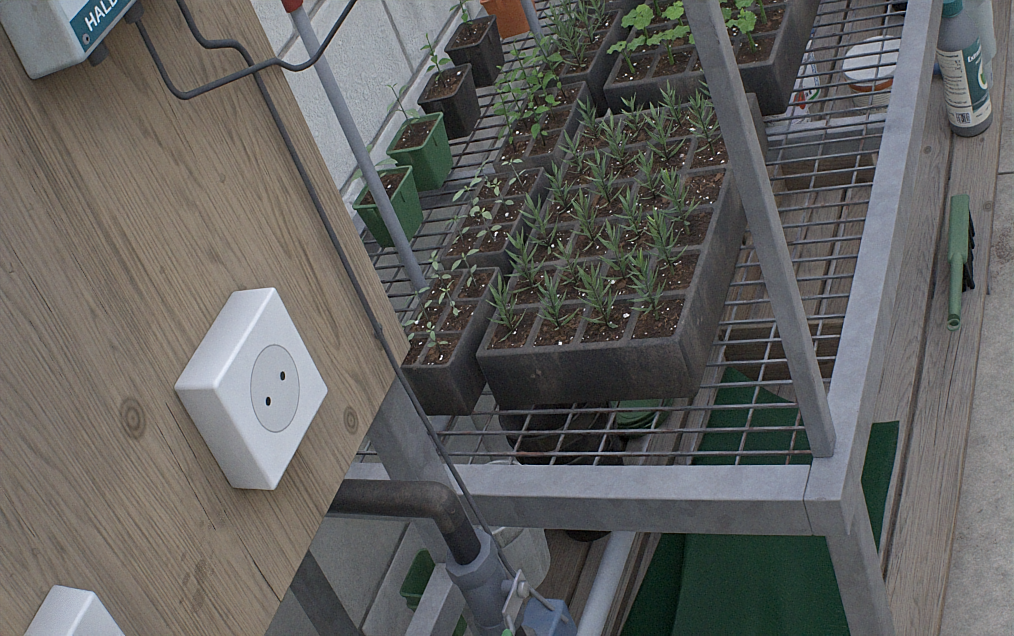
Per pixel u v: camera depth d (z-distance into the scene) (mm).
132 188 782
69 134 737
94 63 719
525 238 1397
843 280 2076
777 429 1082
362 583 1762
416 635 1082
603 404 1842
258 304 827
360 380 980
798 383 995
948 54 2114
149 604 778
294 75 1682
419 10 1942
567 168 1425
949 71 2135
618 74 1524
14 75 700
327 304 949
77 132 743
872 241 1192
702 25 838
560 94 1555
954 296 1836
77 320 738
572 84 1549
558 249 1321
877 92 1360
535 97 1558
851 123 1341
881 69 2231
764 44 1422
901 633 1564
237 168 868
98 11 687
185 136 825
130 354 775
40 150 717
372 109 1829
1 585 677
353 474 1307
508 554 1707
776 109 1412
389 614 1812
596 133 1449
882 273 1154
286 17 1668
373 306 998
